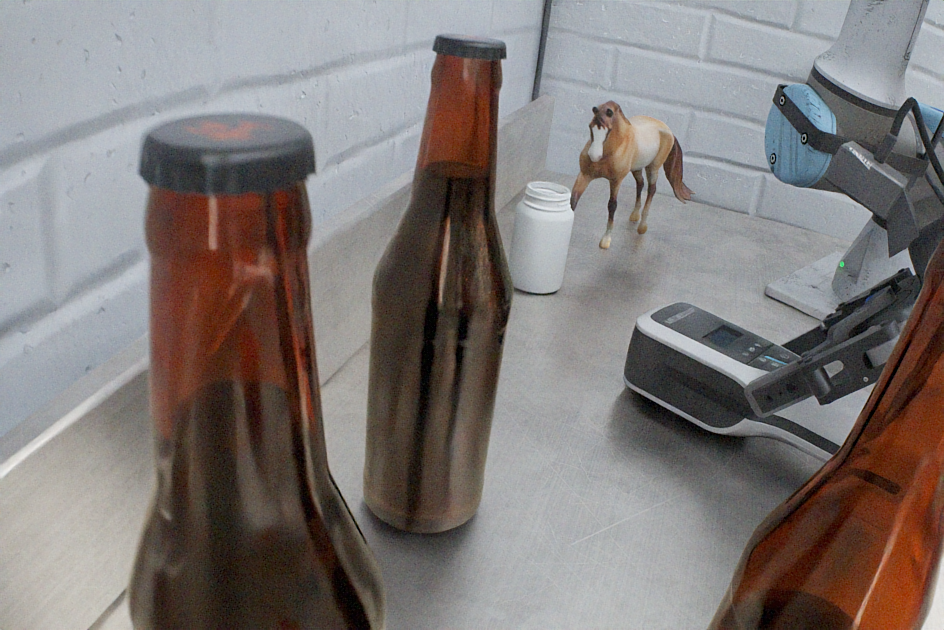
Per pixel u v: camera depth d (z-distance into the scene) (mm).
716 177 1099
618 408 470
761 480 415
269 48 427
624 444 435
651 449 433
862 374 339
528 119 806
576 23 1063
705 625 311
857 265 662
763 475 420
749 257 764
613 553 350
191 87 367
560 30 1075
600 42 1065
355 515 354
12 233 271
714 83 1040
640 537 363
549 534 358
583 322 575
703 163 1096
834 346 372
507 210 795
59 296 310
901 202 351
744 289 680
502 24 886
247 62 410
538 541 353
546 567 337
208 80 379
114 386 257
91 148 307
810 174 558
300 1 443
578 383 492
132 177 342
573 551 349
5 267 271
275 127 111
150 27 319
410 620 299
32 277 290
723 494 400
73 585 246
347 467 386
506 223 757
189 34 350
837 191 586
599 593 325
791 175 572
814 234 881
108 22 290
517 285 611
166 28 331
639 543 358
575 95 1111
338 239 419
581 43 1074
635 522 373
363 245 456
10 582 208
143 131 340
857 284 641
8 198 263
